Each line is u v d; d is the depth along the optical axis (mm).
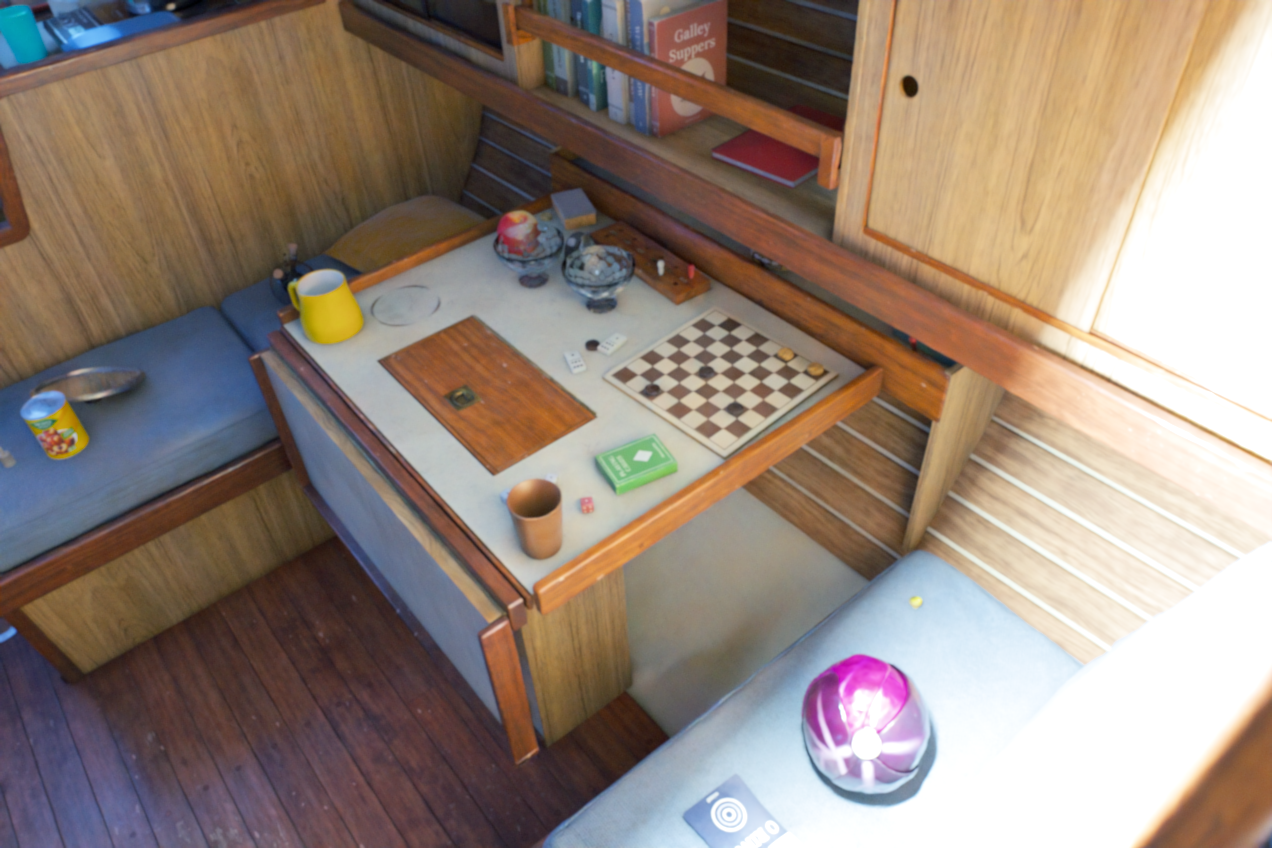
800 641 1317
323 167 2080
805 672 1264
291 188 2058
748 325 1461
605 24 1366
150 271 1957
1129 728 757
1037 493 1406
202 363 1872
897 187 1024
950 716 1194
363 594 2035
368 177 2163
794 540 1697
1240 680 280
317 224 2144
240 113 1903
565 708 1701
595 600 1569
